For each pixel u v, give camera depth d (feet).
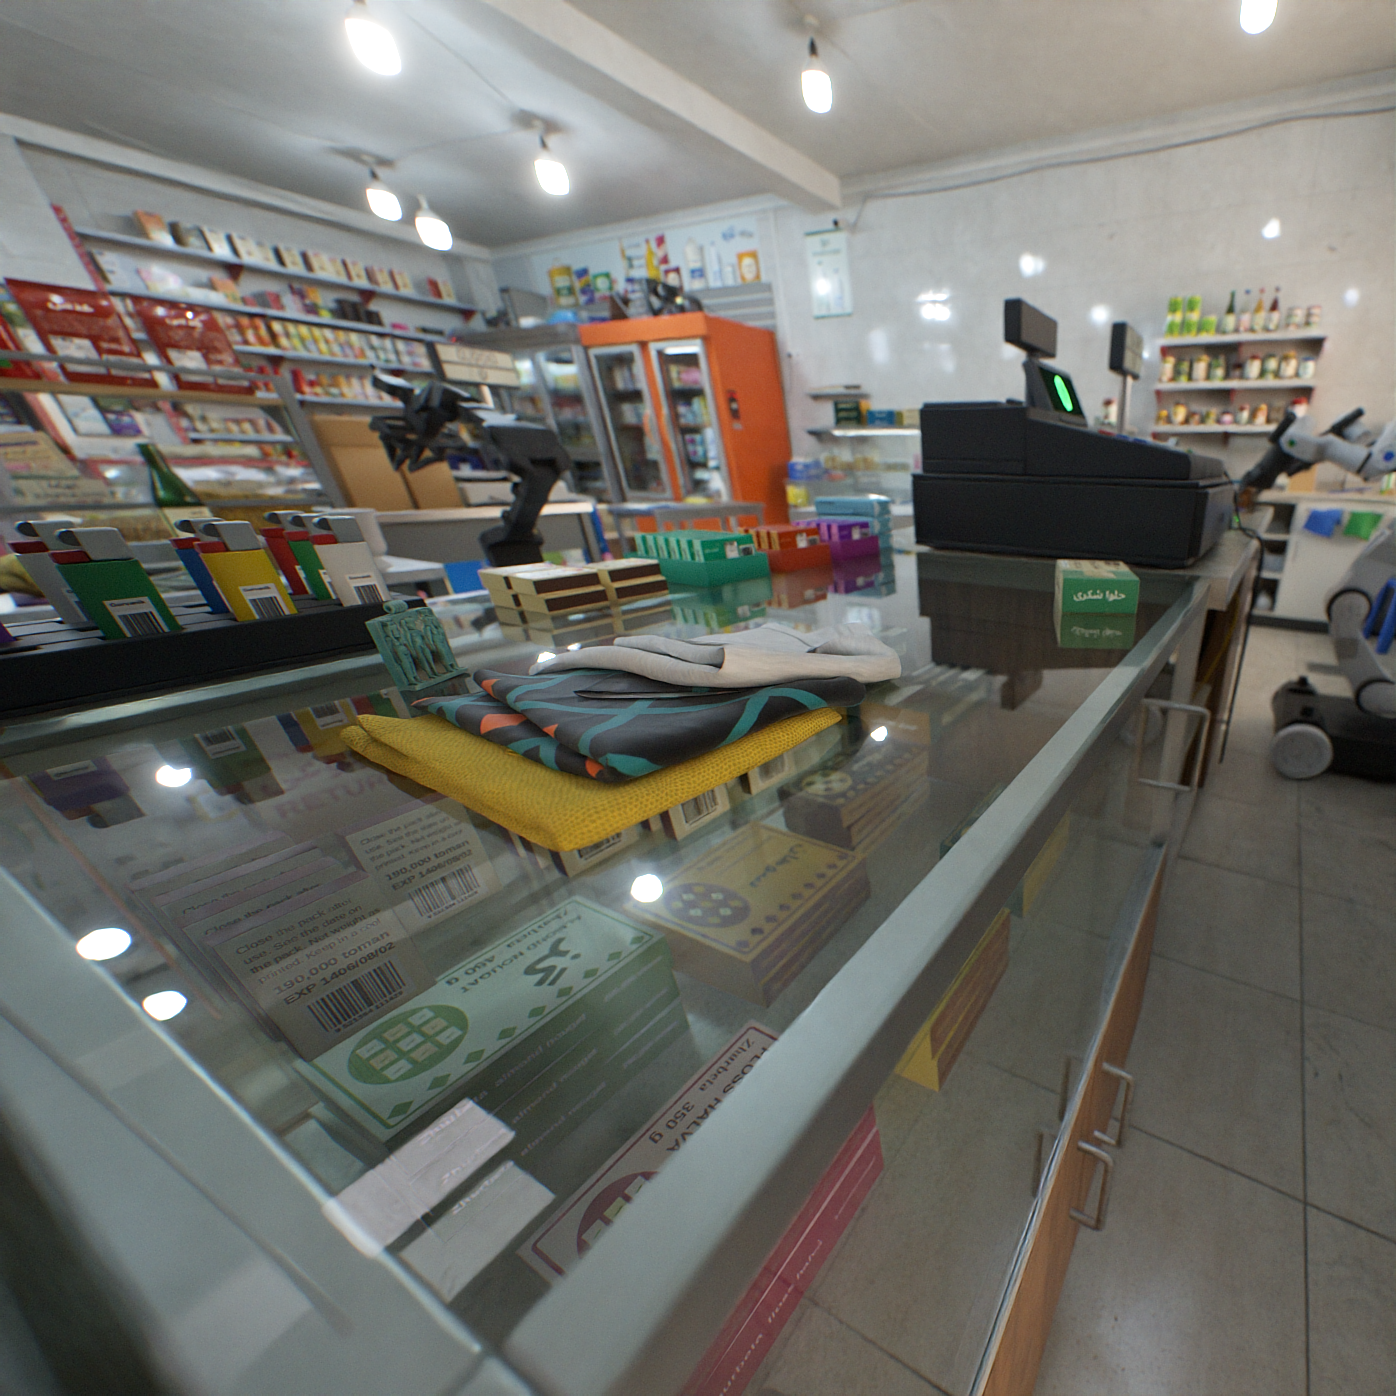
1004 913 1.985
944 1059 1.699
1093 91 11.153
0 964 0.510
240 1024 3.663
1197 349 13.166
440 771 0.706
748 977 1.894
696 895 2.131
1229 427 12.848
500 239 19.504
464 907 1.449
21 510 3.891
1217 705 5.493
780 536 2.193
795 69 10.711
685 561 1.922
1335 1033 3.759
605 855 1.646
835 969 2.118
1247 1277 2.614
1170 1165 3.028
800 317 16.725
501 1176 1.444
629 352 16.584
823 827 2.642
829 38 9.907
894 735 2.393
